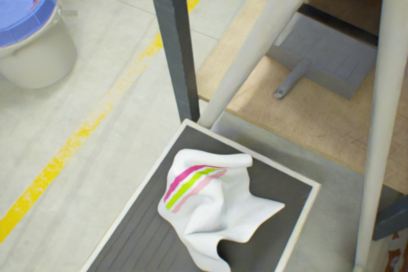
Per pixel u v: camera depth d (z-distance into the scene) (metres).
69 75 1.116
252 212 0.362
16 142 1.006
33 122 1.037
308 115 0.724
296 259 0.813
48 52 1.002
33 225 0.885
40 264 0.838
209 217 0.337
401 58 0.241
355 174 0.905
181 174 0.336
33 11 0.881
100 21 1.228
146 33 1.188
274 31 0.248
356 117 0.715
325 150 0.683
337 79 0.711
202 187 0.335
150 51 1.147
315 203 0.874
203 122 0.444
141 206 0.402
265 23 0.245
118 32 1.197
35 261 0.842
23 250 0.857
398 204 0.662
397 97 0.276
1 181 0.949
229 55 0.813
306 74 0.762
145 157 0.961
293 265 0.807
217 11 1.222
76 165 0.961
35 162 0.972
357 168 0.665
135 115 1.030
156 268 0.368
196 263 0.354
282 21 0.236
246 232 0.336
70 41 1.100
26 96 1.085
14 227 0.886
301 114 0.726
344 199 0.875
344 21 0.845
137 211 0.400
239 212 0.378
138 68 1.115
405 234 0.763
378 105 0.287
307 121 0.717
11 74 1.023
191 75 0.675
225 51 0.819
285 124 0.716
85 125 1.021
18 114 1.053
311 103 0.737
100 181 0.934
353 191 0.884
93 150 0.980
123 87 1.081
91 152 0.978
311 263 0.807
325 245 0.824
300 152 0.944
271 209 0.354
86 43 1.180
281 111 0.732
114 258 0.375
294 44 0.814
